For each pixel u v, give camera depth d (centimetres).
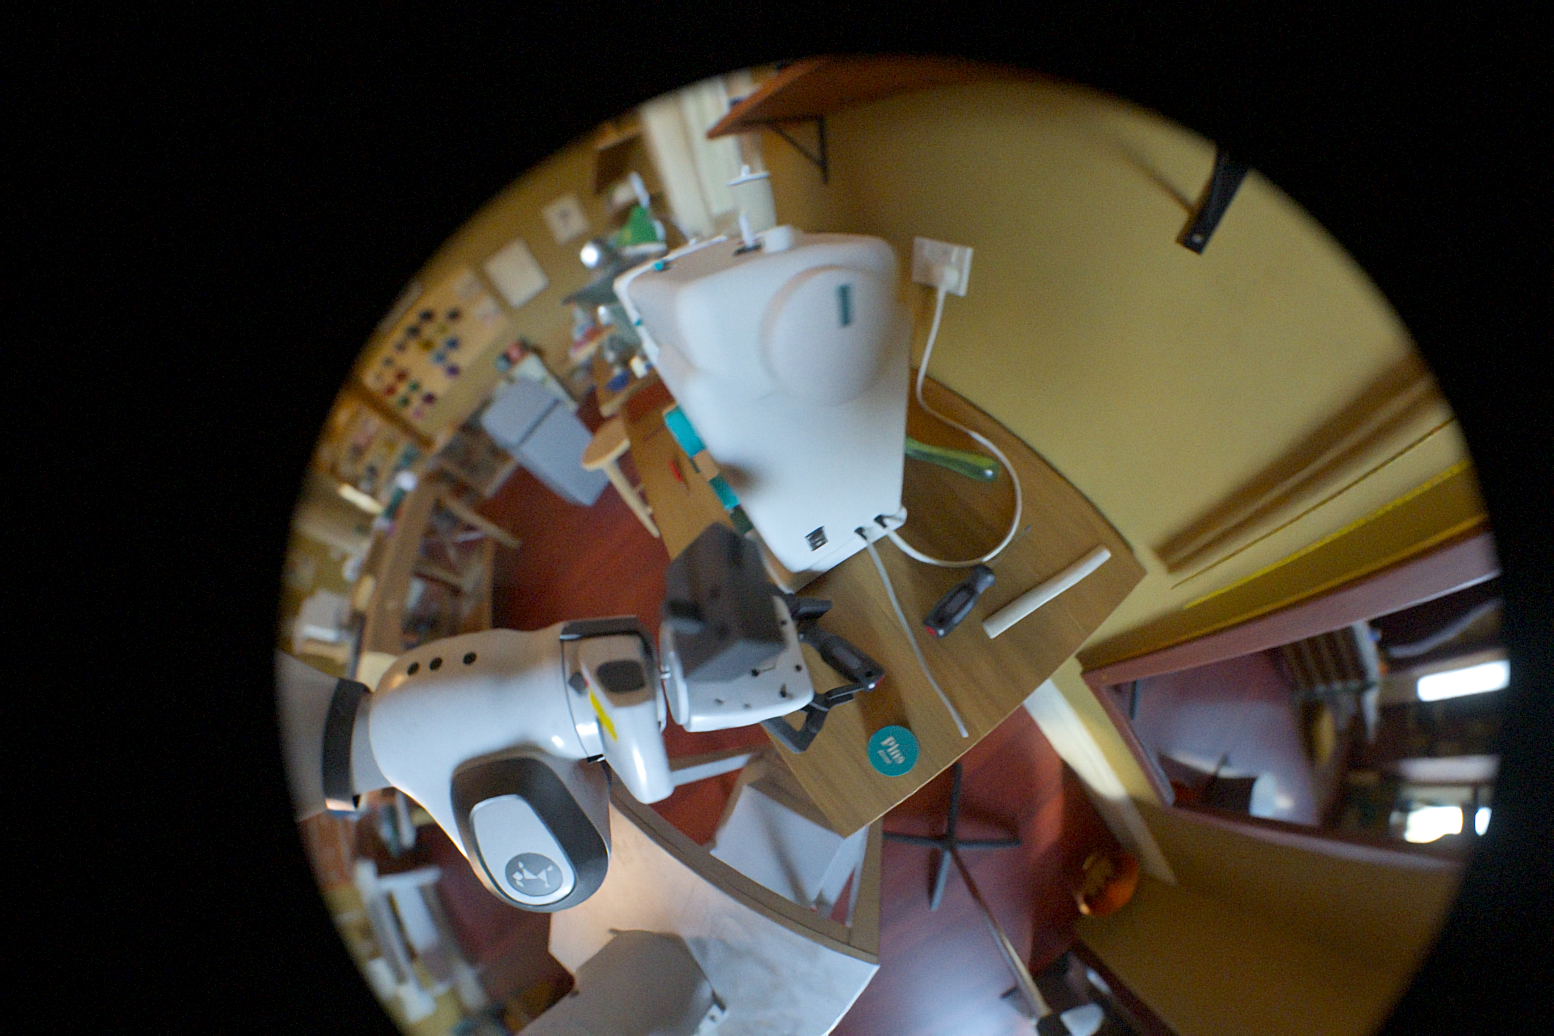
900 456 22.9
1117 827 88.6
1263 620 20.8
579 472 104.7
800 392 10.9
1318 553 12.6
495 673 7.7
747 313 7.3
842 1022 75.7
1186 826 53.9
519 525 124.6
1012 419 38.7
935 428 39.1
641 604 110.6
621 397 44.7
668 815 93.5
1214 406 14.8
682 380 9.1
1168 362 15.4
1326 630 13.3
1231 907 42.3
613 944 18.0
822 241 6.0
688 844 27.3
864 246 6.5
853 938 25.0
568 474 98.7
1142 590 39.3
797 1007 20.2
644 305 8.2
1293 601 16.9
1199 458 20.0
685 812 94.1
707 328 7.0
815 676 31.2
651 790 11.6
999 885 91.0
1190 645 33.1
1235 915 39.6
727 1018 19.1
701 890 23.0
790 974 21.3
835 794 28.8
